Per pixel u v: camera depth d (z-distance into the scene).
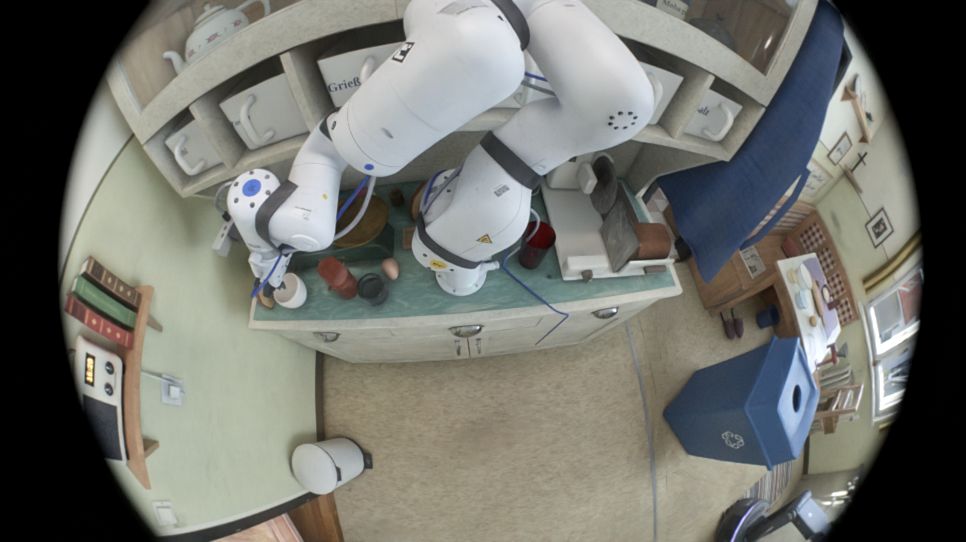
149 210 0.277
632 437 1.184
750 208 0.419
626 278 0.688
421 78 0.138
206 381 0.453
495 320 0.623
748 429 0.618
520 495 1.033
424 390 1.291
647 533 0.836
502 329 0.802
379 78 0.147
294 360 1.027
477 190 0.275
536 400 1.298
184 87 0.135
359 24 0.194
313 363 1.200
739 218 0.460
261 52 0.171
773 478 0.794
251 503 0.392
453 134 0.679
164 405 0.243
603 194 0.694
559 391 1.324
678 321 1.541
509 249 0.709
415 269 0.666
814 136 0.191
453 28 0.118
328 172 0.279
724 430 0.764
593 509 0.974
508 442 1.182
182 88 0.133
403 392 1.275
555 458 1.141
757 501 0.619
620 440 1.180
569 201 0.778
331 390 1.230
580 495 1.025
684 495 0.942
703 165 0.552
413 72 0.136
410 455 1.112
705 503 0.872
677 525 0.826
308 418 1.008
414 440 1.155
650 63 0.366
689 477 1.006
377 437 1.139
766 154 0.344
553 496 1.028
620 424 1.227
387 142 0.177
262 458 0.580
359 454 1.032
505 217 0.278
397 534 0.855
